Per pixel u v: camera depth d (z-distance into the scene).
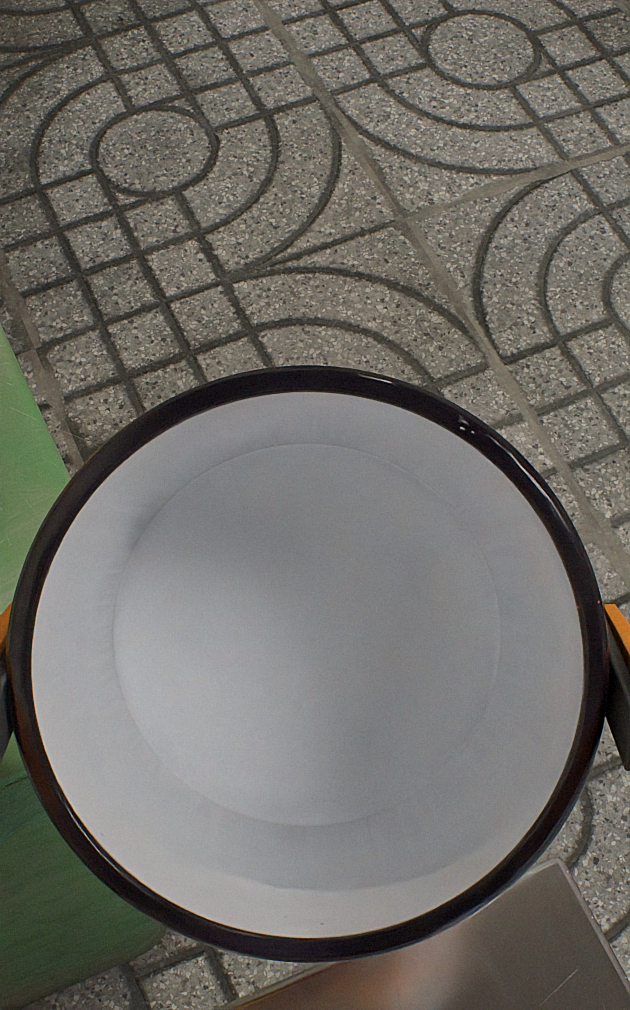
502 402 1.337
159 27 1.592
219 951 1.082
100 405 1.332
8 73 1.555
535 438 1.318
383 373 1.352
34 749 0.186
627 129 1.518
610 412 1.333
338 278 1.409
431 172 1.481
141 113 1.522
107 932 0.945
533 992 0.305
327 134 1.507
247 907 0.199
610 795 1.148
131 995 1.063
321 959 0.185
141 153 1.492
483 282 1.408
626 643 0.195
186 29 1.590
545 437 1.319
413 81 1.549
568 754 0.188
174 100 1.532
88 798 0.197
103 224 1.442
